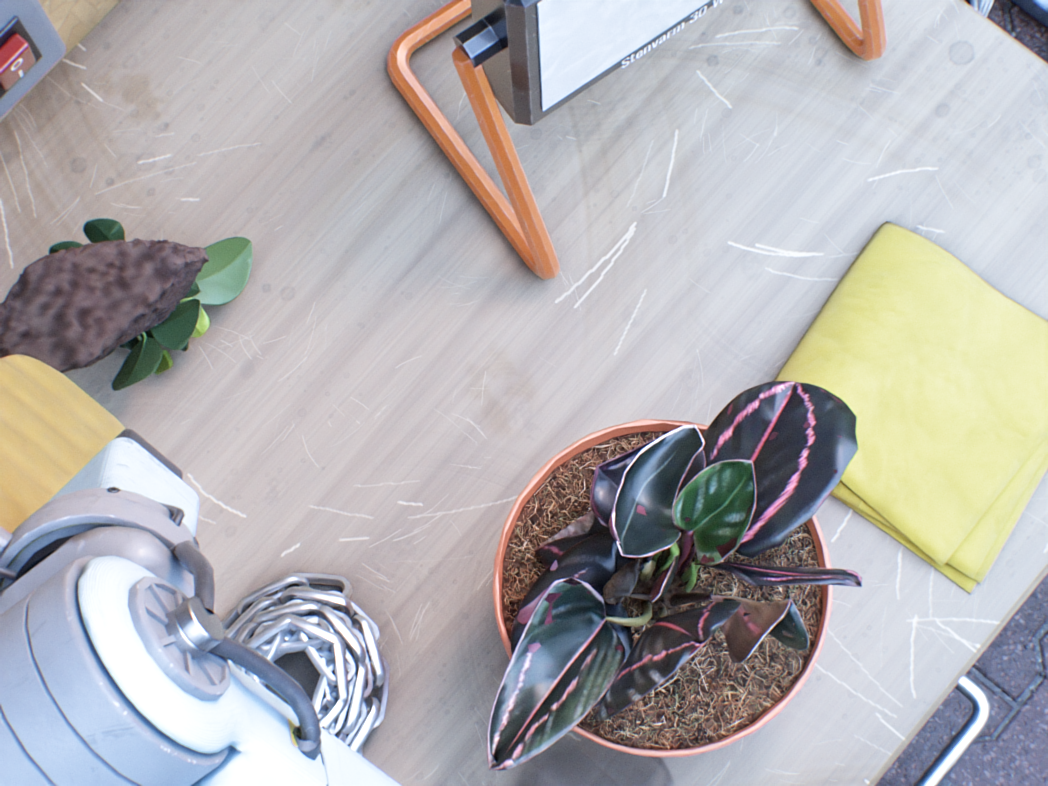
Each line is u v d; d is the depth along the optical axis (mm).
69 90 1041
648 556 841
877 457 968
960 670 950
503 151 902
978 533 961
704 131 1024
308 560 973
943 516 962
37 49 908
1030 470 968
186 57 1043
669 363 993
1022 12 1987
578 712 771
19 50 880
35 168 1030
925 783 1030
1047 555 963
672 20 917
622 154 1022
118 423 837
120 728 515
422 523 976
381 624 964
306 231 1017
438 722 951
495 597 857
